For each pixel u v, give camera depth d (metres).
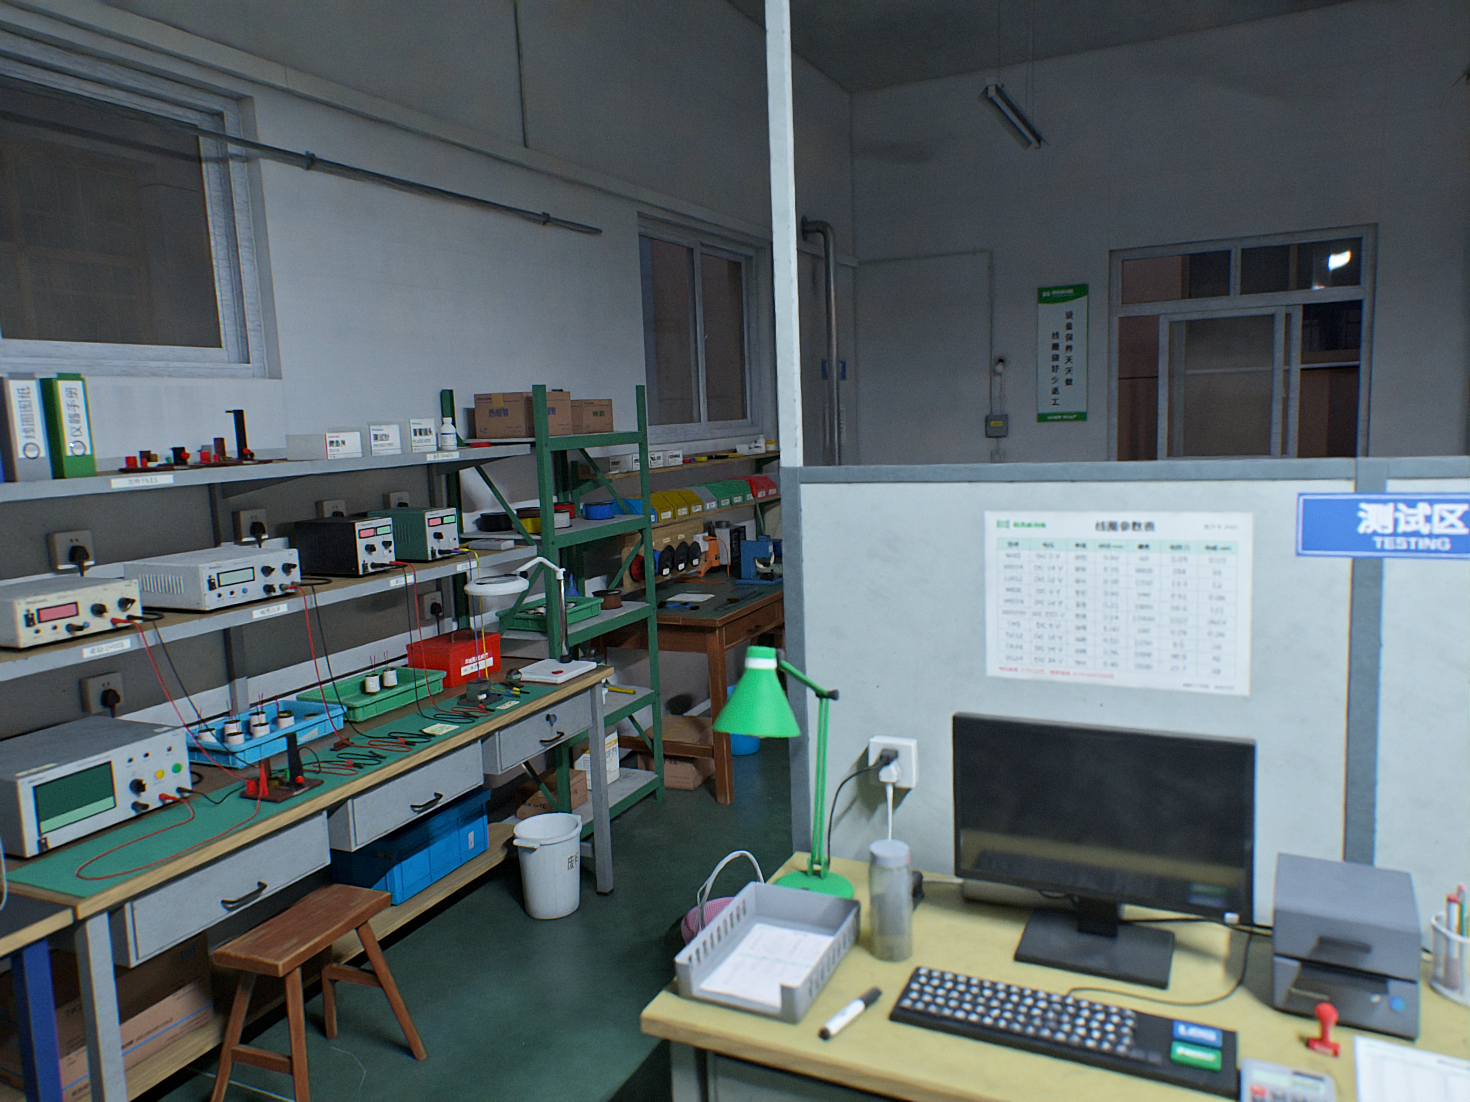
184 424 2.902
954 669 1.939
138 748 2.318
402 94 3.620
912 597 1.955
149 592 2.579
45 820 2.146
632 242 4.977
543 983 3.065
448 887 3.300
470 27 3.927
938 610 1.937
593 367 4.698
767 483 5.971
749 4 5.881
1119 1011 1.478
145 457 2.495
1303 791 1.720
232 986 2.784
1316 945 1.462
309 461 2.712
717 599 4.690
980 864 1.729
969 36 6.552
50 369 2.642
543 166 4.275
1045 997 1.517
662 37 5.197
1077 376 7.209
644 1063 2.674
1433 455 6.425
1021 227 7.245
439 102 3.783
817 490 2.007
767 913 1.816
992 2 6.013
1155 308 7.010
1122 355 8.655
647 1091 2.566
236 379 3.046
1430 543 1.597
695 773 4.568
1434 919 1.555
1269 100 6.543
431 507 3.373
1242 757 1.540
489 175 4.035
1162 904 1.616
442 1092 2.598
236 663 2.981
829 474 1.989
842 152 7.515
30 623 2.163
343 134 3.389
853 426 7.848
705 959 1.663
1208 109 6.685
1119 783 1.618
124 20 2.699
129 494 2.720
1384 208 6.368
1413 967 1.411
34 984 1.899
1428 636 1.619
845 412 7.684
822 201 7.183
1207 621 1.741
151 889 2.091
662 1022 1.538
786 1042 1.467
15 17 2.508
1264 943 1.685
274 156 3.154
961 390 7.561
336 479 3.328
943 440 7.663
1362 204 6.411
